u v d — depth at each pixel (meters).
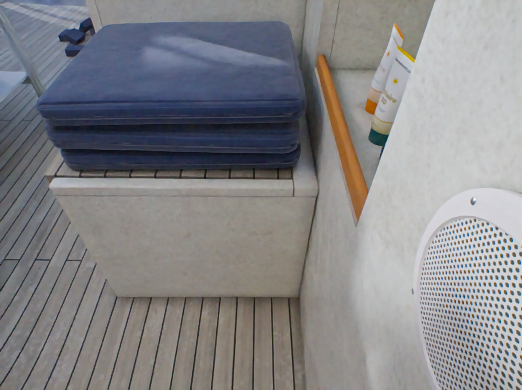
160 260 0.814
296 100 0.566
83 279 0.991
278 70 0.628
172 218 0.700
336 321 0.498
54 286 0.974
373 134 0.520
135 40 0.736
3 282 0.983
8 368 0.823
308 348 0.770
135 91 0.574
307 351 0.785
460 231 0.178
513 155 0.153
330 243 0.538
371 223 0.345
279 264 0.826
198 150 0.608
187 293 0.932
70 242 1.086
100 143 0.604
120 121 0.573
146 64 0.649
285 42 0.727
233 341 0.866
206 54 0.682
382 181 0.316
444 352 0.192
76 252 1.059
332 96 0.568
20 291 0.962
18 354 0.843
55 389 0.788
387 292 0.303
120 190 0.640
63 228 1.127
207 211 0.683
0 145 1.450
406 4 0.623
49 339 0.867
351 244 0.418
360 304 0.382
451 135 0.204
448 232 0.189
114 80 0.602
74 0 2.939
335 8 0.629
